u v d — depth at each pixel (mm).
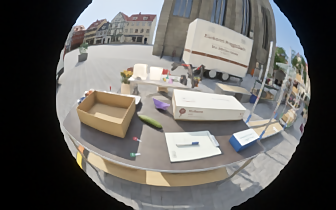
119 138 511
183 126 747
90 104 630
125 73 2347
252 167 1068
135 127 634
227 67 4991
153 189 740
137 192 621
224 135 711
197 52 4559
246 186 727
